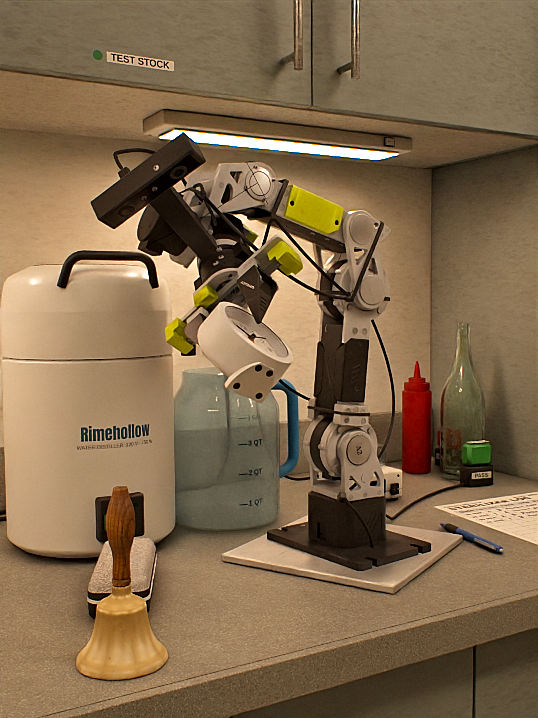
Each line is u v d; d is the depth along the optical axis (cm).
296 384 154.7
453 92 125.8
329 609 86.3
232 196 90.4
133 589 83.3
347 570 95.8
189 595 90.7
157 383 105.6
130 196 83.3
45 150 128.8
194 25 103.9
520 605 89.0
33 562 102.6
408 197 165.4
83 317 99.2
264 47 109.1
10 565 101.5
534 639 94.7
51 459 100.5
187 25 103.4
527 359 147.6
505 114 131.5
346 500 100.6
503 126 131.4
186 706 69.4
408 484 144.6
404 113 121.4
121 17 99.1
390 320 164.9
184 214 86.9
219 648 76.8
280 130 122.3
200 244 89.0
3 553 106.4
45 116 117.5
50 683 70.0
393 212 163.7
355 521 101.4
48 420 100.2
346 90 116.0
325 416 104.6
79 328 99.2
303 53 112.1
